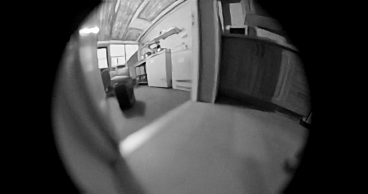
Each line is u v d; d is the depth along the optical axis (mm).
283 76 289
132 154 266
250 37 358
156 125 470
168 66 1320
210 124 477
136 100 940
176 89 1426
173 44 1519
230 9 431
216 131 413
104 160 159
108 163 173
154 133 409
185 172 218
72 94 62
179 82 1290
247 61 537
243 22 472
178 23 1124
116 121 487
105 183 79
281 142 193
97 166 99
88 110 143
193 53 621
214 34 441
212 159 259
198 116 570
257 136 312
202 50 593
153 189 150
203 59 636
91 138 125
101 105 252
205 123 490
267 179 93
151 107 724
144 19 1041
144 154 279
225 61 706
